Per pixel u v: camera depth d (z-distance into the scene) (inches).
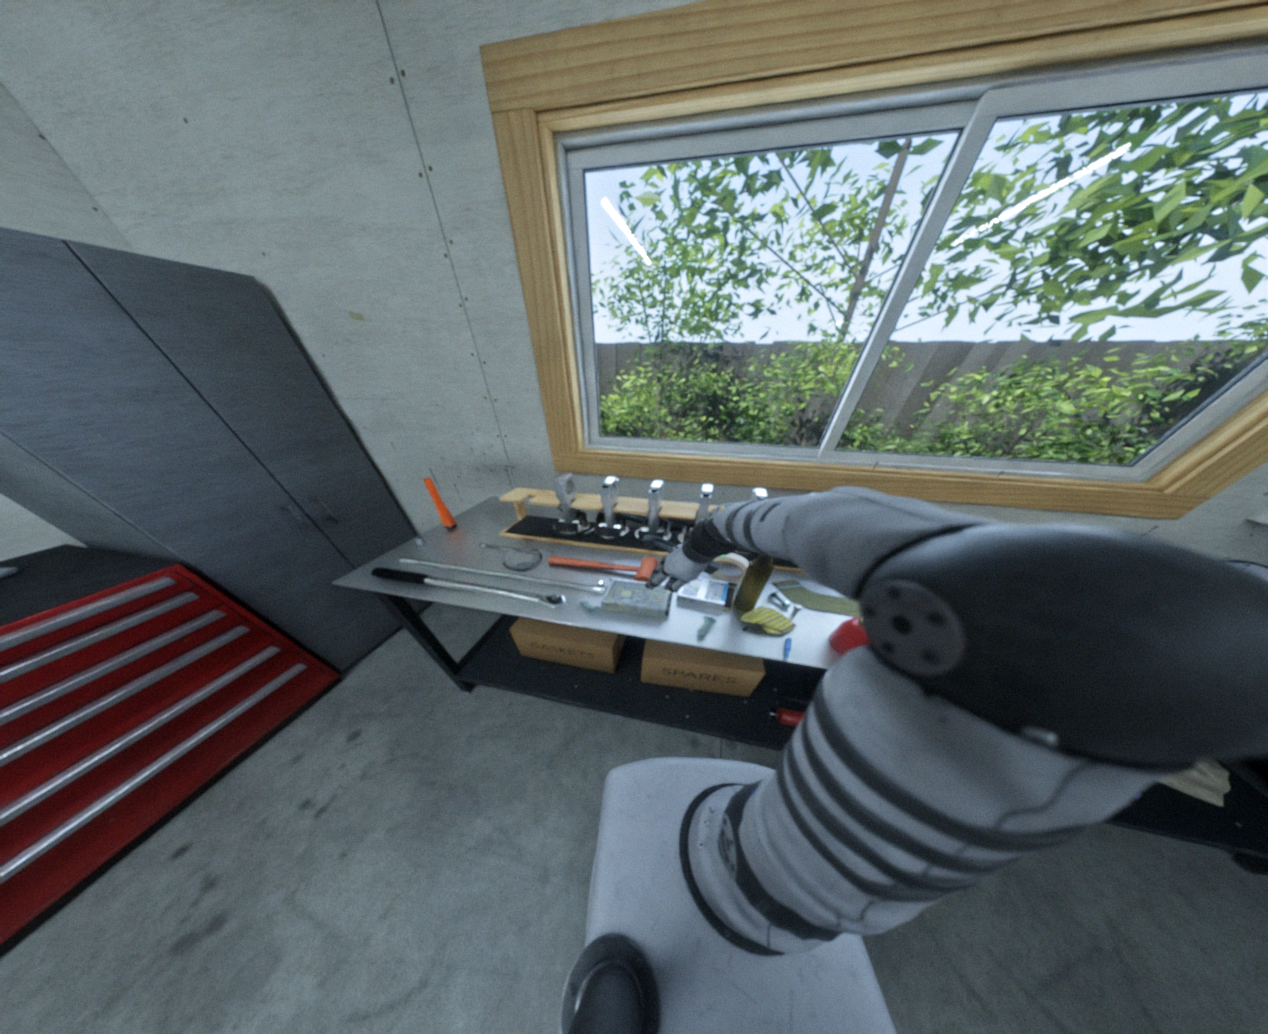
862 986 11.99
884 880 6.18
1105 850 36.79
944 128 22.90
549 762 44.36
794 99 22.60
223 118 28.85
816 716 6.73
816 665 23.47
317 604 49.63
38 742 28.17
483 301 34.36
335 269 35.35
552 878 34.31
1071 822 4.06
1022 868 35.38
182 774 38.02
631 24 20.92
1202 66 19.09
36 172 32.69
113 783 33.21
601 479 46.86
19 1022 26.52
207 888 33.39
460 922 31.53
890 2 18.64
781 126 24.27
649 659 42.52
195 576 35.94
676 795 17.29
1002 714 3.73
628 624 27.01
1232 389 27.95
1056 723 3.43
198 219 34.90
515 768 43.66
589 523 41.39
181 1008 27.17
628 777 18.02
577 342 36.44
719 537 16.84
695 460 41.54
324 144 28.58
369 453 53.40
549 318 33.51
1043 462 34.90
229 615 39.29
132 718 33.59
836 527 6.76
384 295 36.09
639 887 14.21
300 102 27.11
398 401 45.25
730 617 27.90
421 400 44.33
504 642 54.36
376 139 27.64
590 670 49.52
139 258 29.52
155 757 35.68
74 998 27.55
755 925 11.08
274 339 39.23
